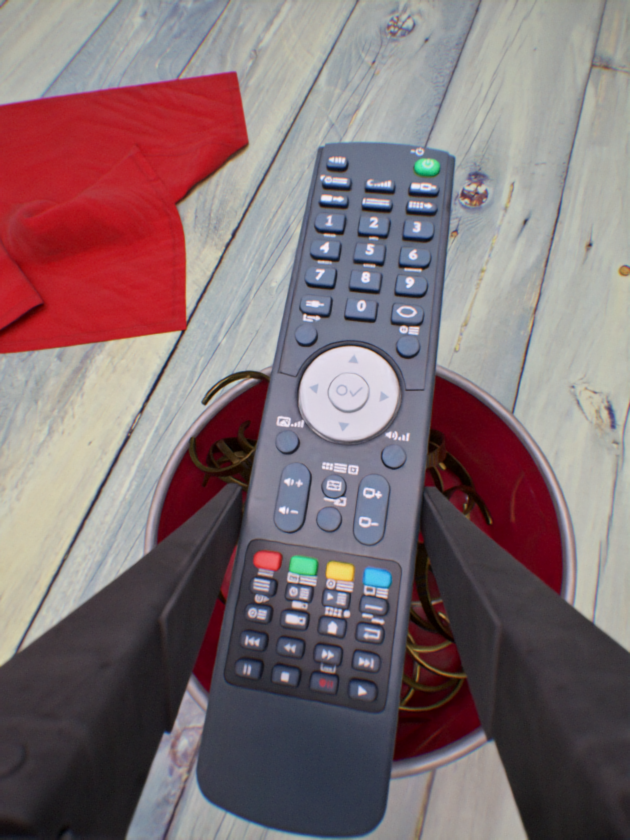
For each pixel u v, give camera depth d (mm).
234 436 329
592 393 376
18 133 504
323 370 175
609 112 491
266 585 159
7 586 336
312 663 155
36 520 352
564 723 70
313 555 162
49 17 580
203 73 533
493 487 325
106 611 94
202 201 463
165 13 576
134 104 515
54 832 59
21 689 73
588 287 413
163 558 116
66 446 373
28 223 409
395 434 168
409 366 173
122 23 571
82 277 432
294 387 175
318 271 182
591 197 450
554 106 496
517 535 309
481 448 324
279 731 151
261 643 155
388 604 159
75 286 428
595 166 464
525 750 81
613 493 347
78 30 569
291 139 490
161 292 423
